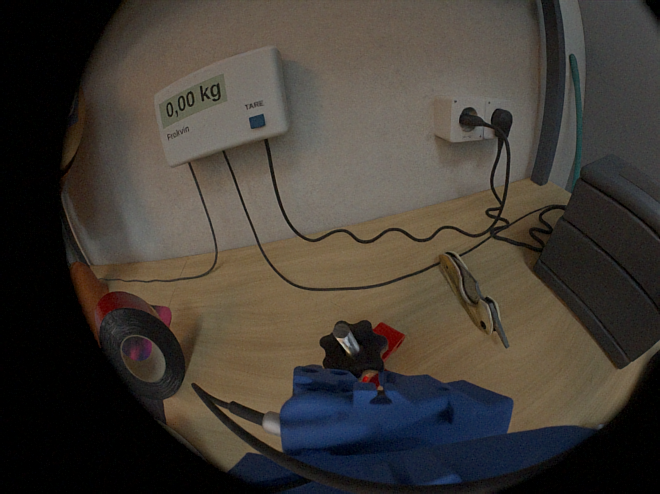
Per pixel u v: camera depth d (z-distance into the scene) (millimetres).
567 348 107
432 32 244
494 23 254
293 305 207
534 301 179
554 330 135
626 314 61
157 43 95
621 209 91
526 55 305
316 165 292
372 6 202
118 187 142
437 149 347
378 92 270
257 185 273
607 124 378
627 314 60
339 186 320
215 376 97
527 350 128
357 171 318
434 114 312
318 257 281
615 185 98
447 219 343
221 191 253
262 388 107
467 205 376
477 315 167
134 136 139
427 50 257
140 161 162
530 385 91
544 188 410
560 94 302
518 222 314
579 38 316
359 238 315
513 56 299
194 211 246
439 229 315
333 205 333
